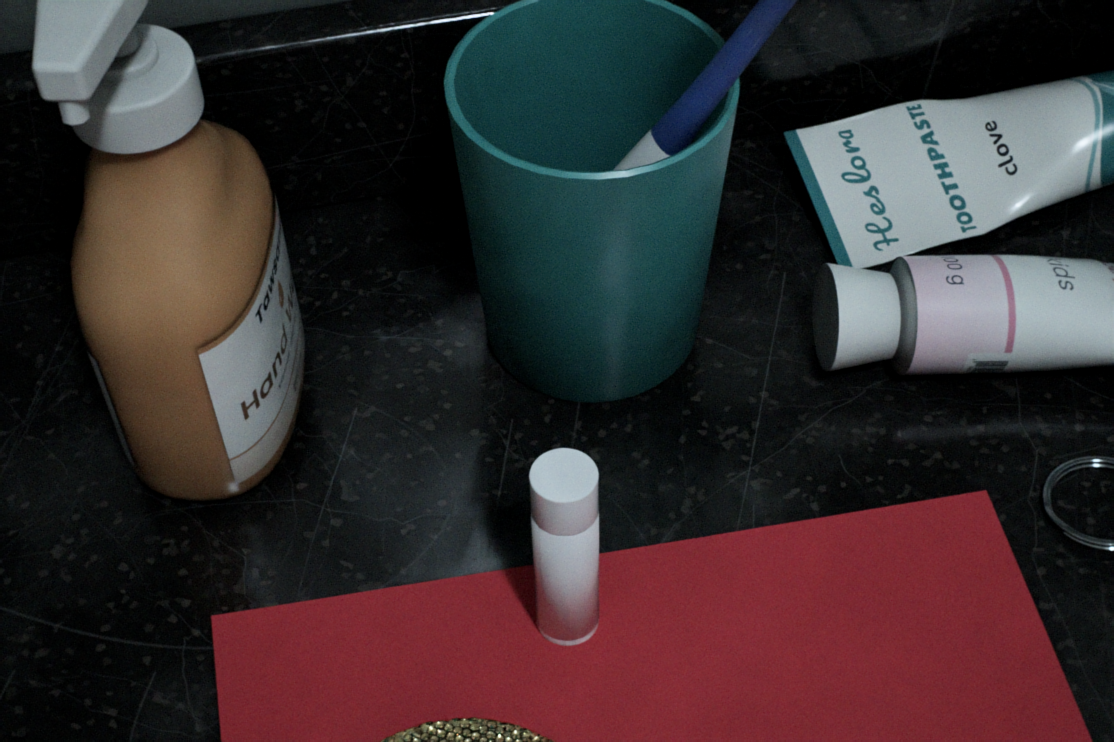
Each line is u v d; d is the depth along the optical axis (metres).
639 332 0.469
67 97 0.351
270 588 0.456
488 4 0.502
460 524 0.469
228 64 0.492
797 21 0.528
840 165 0.542
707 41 0.448
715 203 0.452
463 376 0.502
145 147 0.394
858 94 0.559
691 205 0.436
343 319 0.516
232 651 0.443
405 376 0.502
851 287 0.478
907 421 0.490
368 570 0.460
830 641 0.444
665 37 0.461
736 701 0.433
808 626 0.447
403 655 0.442
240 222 0.426
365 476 0.480
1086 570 0.458
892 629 0.446
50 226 0.525
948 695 0.433
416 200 0.548
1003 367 0.487
